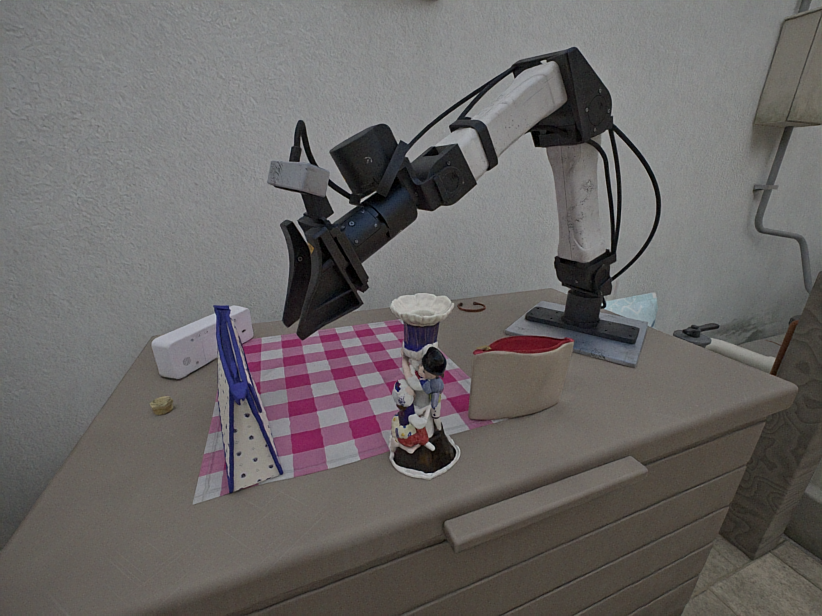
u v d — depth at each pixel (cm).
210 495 33.4
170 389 49.9
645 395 49.9
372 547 30.9
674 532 56.7
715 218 127.0
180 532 30.0
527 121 47.6
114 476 35.5
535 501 35.1
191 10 60.0
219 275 74.8
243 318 62.2
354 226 40.3
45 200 61.2
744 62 108.0
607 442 40.9
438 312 33.6
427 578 37.1
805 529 85.4
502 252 98.8
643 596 60.5
